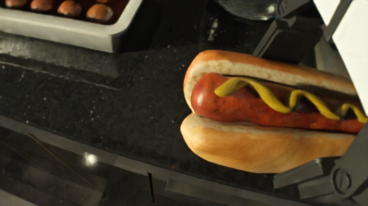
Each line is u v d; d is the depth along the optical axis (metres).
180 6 0.327
